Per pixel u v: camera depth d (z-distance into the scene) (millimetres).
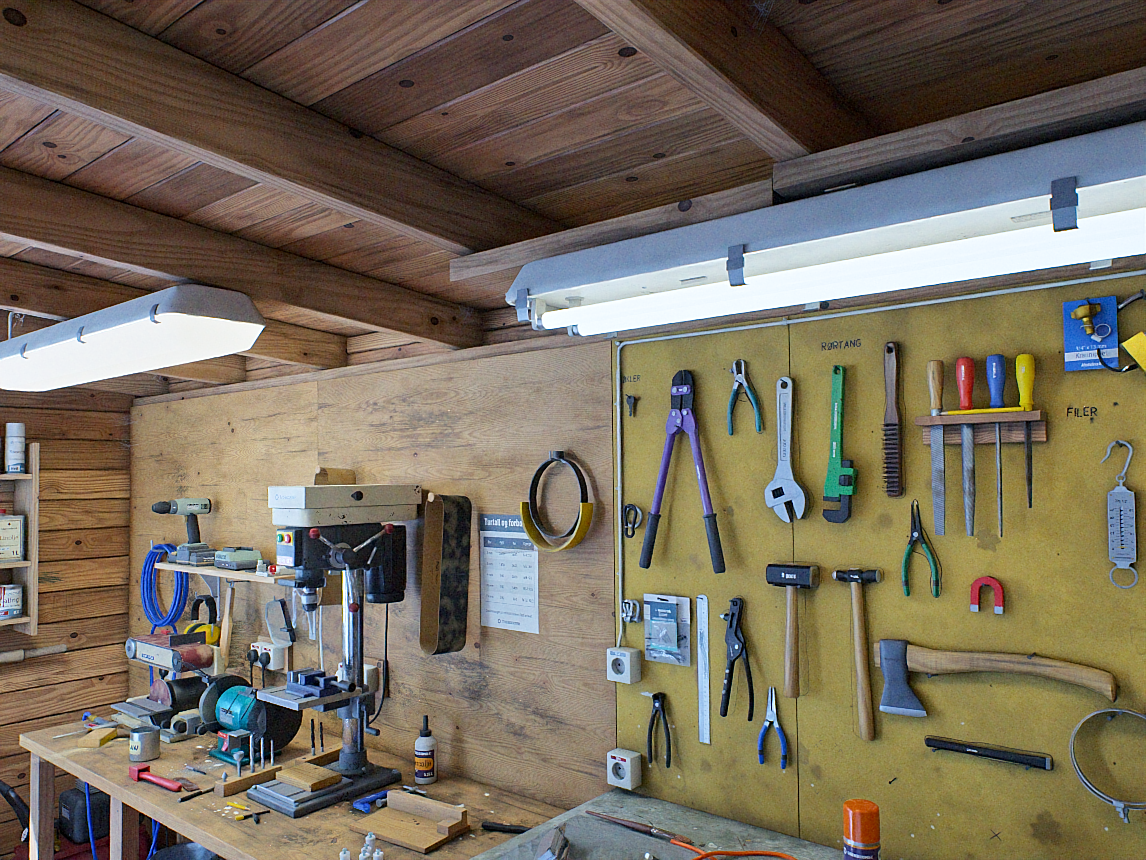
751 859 1602
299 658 2831
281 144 1239
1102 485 1375
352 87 1216
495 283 1576
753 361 1780
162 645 2783
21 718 3347
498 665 2239
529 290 1352
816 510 1685
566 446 2104
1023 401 1415
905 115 1233
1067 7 971
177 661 2699
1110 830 1358
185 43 1116
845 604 1643
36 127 1386
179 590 3235
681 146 1360
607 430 2023
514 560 2208
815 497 1687
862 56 1087
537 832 1734
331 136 1306
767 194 1150
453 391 2372
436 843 1870
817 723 1674
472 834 1940
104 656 3591
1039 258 1022
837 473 1626
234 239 1879
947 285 1547
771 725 1737
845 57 1089
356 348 2849
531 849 1653
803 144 1075
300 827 1990
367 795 2186
